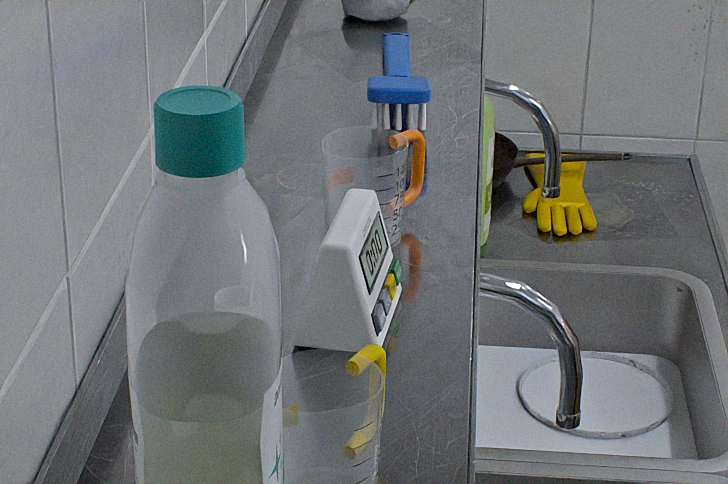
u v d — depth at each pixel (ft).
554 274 7.233
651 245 7.487
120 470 2.623
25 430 2.335
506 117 8.627
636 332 7.321
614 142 8.638
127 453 2.671
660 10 8.285
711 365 6.437
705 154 8.627
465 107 4.262
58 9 2.398
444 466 2.650
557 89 8.529
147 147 3.111
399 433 2.743
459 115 4.204
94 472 2.616
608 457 5.785
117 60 2.814
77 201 2.571
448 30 4.897
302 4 5.130
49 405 2.466
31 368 2.352
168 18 3.263
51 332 2.458
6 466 2.244
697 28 8.311
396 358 2.987
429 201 3.673
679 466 5.738
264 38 4.631
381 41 4.784
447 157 3.927
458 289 3.258
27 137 2.265
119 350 2.857
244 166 3.851
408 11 5.078
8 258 2.199
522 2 8.329
